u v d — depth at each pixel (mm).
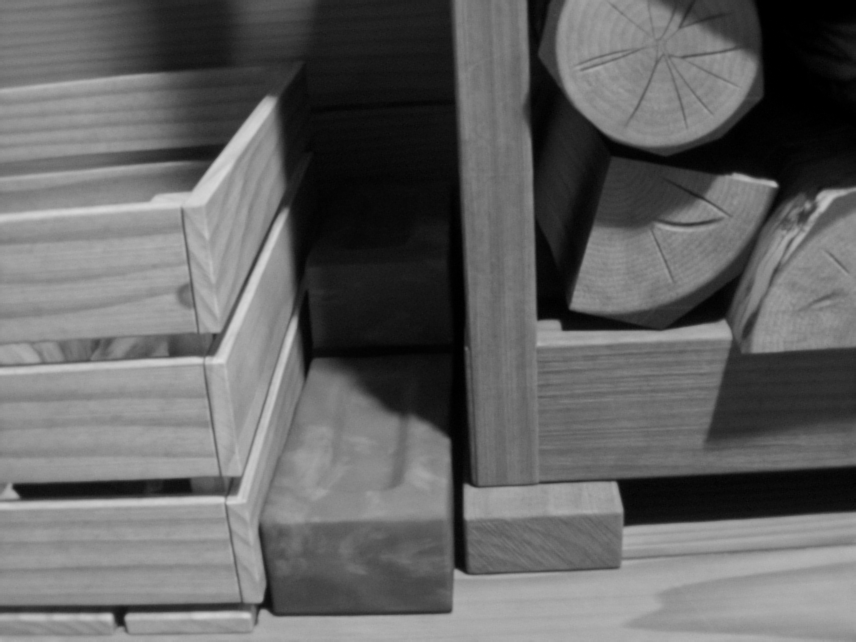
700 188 576
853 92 563
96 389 531
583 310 608
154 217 498
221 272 527
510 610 596
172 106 902
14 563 570
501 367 610
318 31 936
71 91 895
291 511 582
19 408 535
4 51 944
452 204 896
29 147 912
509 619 589
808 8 654
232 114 906
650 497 696
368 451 659
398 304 764
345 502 591
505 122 558
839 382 610
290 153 788
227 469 548
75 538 564
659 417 621
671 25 528
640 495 699
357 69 948
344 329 771
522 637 573
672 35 530
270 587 593
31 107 899
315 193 931
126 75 952
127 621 584
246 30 936
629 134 549
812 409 617
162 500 559
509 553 621
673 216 583
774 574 609
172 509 557
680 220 584
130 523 561
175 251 505
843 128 637
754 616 575
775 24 694
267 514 581
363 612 596
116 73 952
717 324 616
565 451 630
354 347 777
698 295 602
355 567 586
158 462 547
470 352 608
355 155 978
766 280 569
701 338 603
